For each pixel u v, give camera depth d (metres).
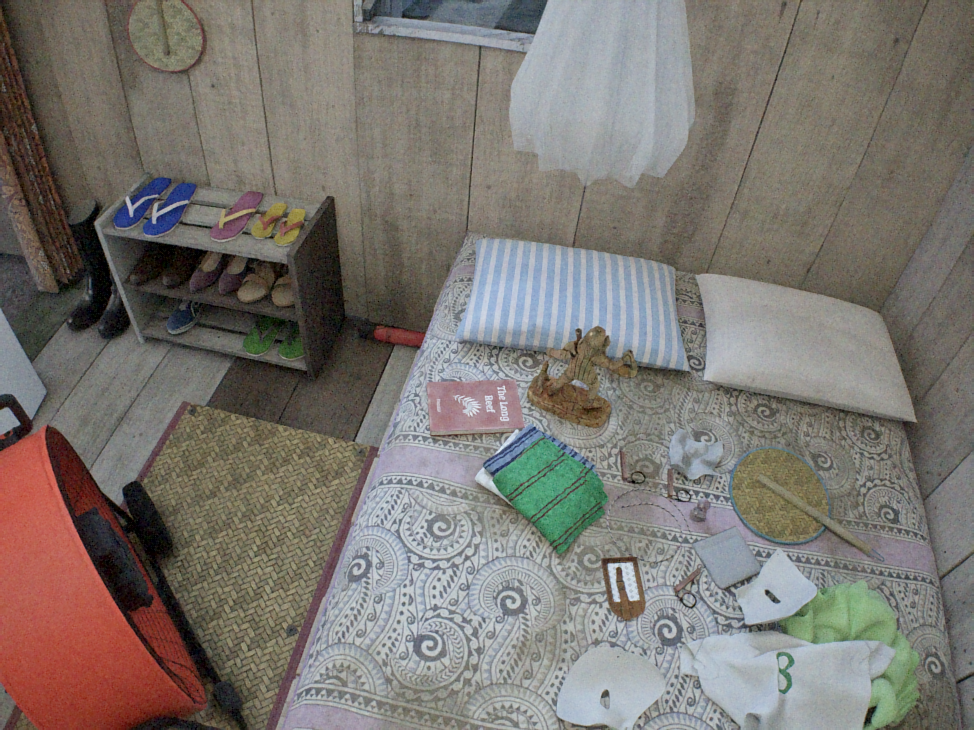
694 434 1.378
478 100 1.595
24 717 1.280
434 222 1.908
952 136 1.338
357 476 1.861
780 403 1.457
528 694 0.991
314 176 1.866
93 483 1.335
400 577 1.110
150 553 1.571
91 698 0.865
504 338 1.454
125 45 1.623
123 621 0.889
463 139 1.687
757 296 1.531
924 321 1.501
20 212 1.902
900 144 1.399
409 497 1.221
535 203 1.790
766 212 1.644
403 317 2.225
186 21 1.530
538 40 0.491
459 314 1.573
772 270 1.772
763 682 0.978
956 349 1.334
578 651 1.045
